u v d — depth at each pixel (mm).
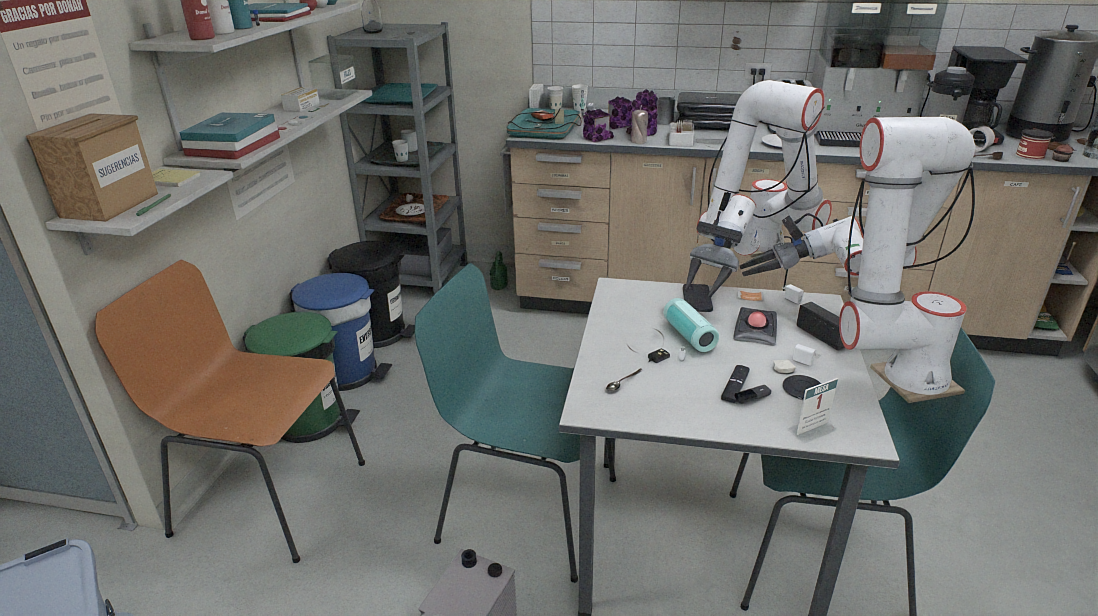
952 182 1609
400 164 3364
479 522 2349
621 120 3182
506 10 3378
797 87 1954
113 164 1805
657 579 2143
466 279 2180
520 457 1994
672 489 2470
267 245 2774
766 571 2164
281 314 2701
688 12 3222
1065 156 2708
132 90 2045
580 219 3206
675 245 3178
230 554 2245
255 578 2163
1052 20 2965
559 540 2278
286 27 2305
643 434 1609
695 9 3210
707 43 3271
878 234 1590
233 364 2369
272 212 2788
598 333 1980
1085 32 2785
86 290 1947
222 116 2307
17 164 1716
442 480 2522
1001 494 2431
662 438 1603
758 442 1574
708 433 1603
